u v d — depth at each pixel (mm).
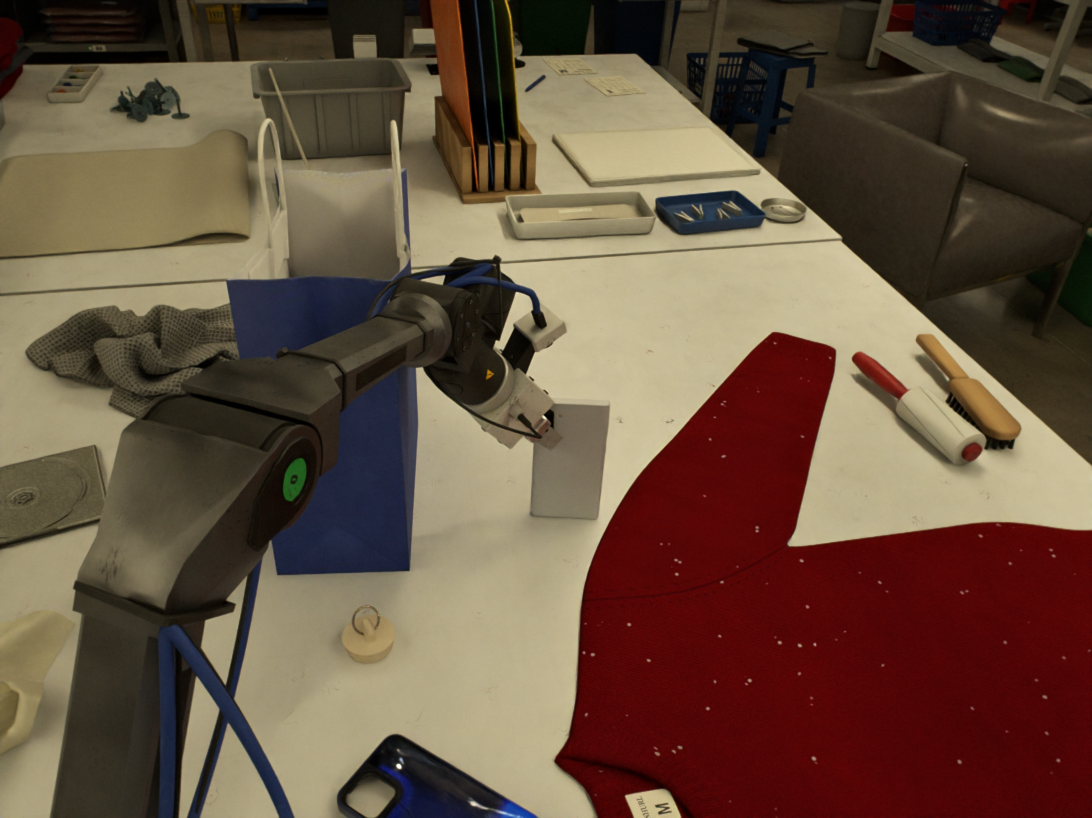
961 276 2754
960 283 2776
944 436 1101
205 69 2302
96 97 2094
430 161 1855
